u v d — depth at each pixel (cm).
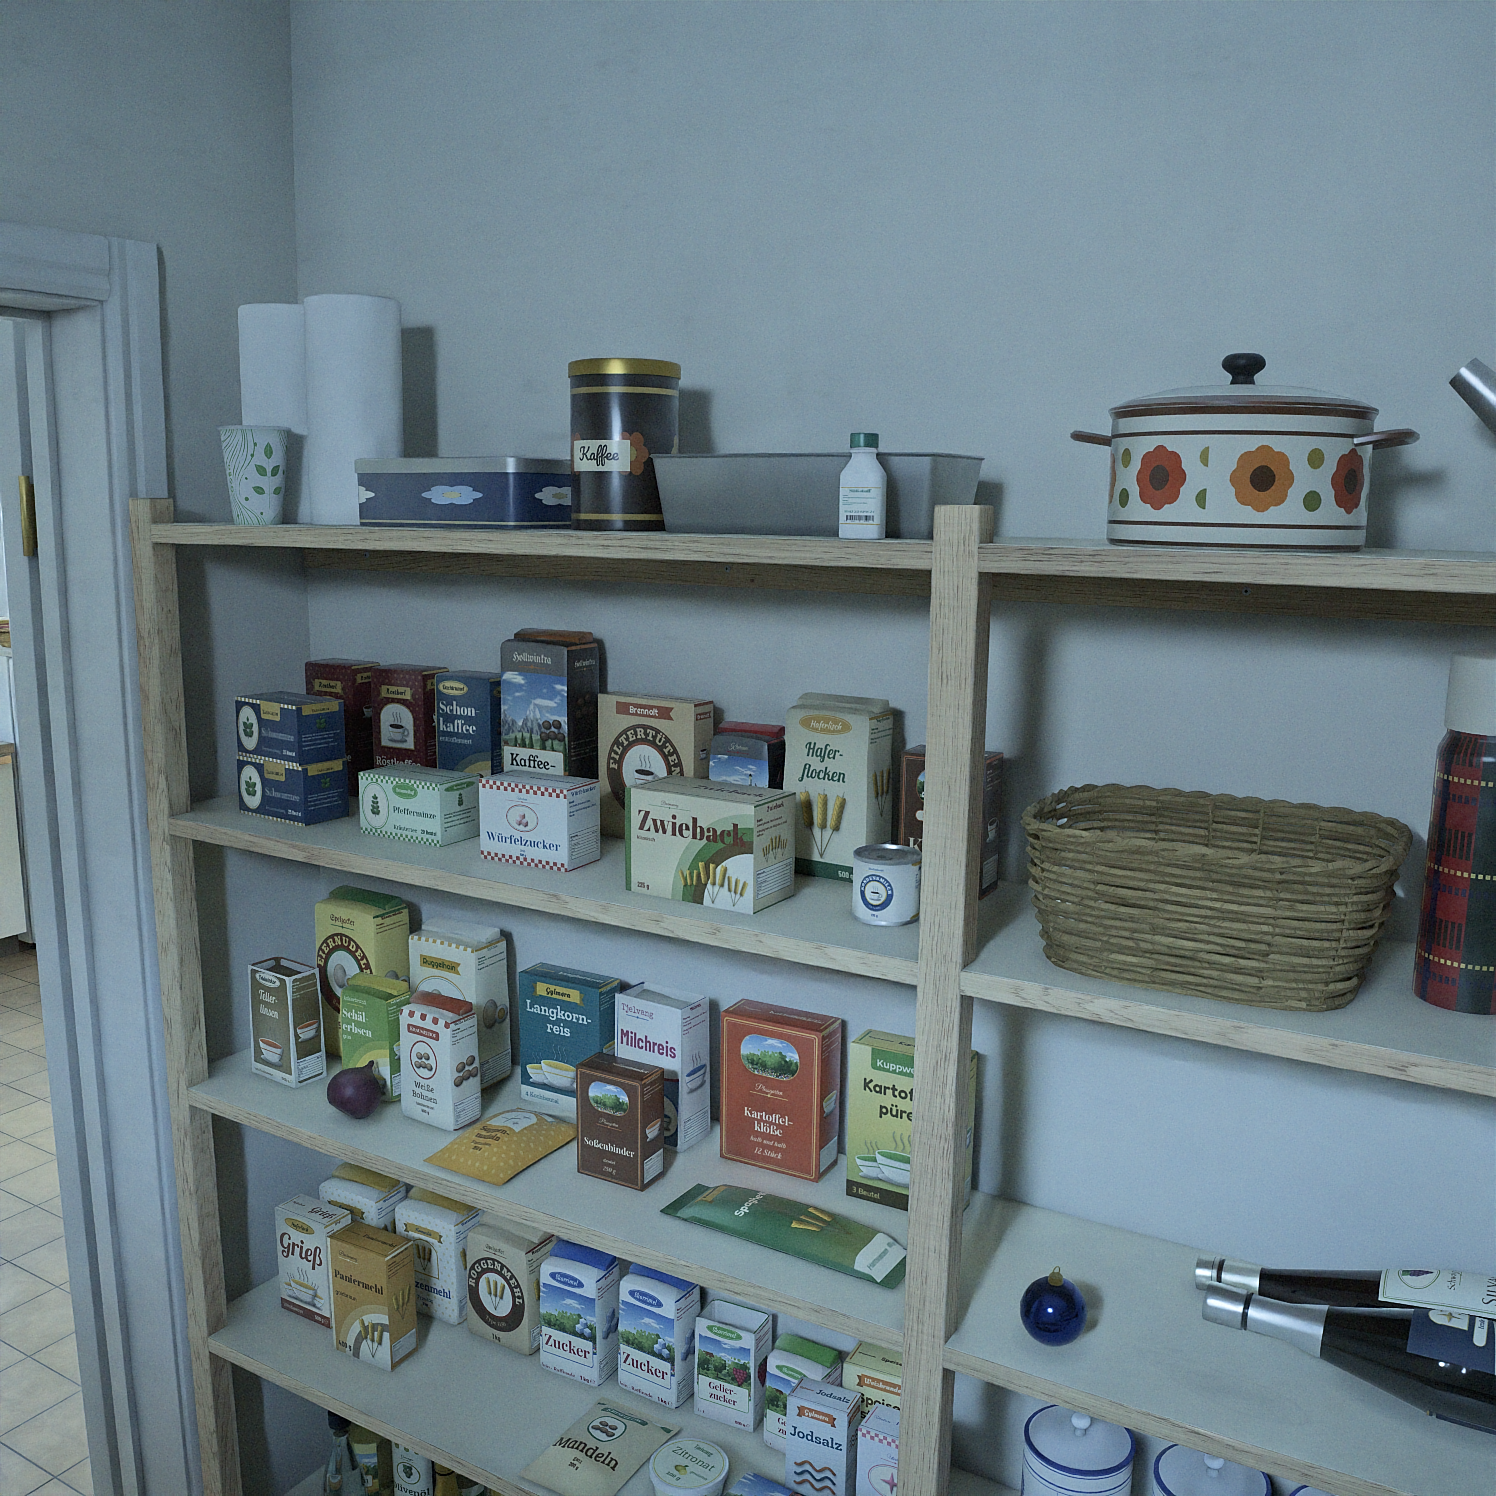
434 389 171.6
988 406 135.9
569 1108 167.0
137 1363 185.2
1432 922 106.3
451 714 166.5
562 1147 157.5
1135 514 105.9
